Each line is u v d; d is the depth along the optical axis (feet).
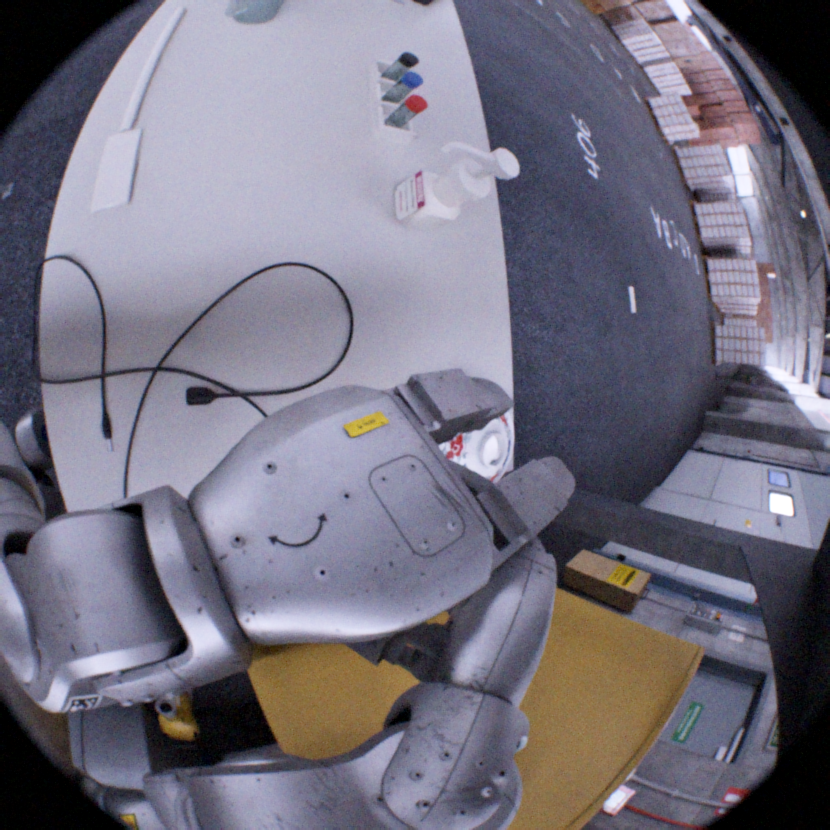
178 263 0.811
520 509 0.411
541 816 0.392
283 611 0.234
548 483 0.472
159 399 0.843
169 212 0.750
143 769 1.102
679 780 1.273
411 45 1.068
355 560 0.275
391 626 0.264
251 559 0.244
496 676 0.314
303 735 0.768
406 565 0.288
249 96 0.767
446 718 0.248
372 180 1.135
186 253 0.819
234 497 0.270
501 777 0.182
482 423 0.572
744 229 15.317
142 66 0.414
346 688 1.022
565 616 1.323
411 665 0.407
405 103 0.934
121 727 1.528
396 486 0.333
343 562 0.270
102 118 0.434
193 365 0.896
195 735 2.116
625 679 0.862
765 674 2.660
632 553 8.834
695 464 14.652
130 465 0.798
